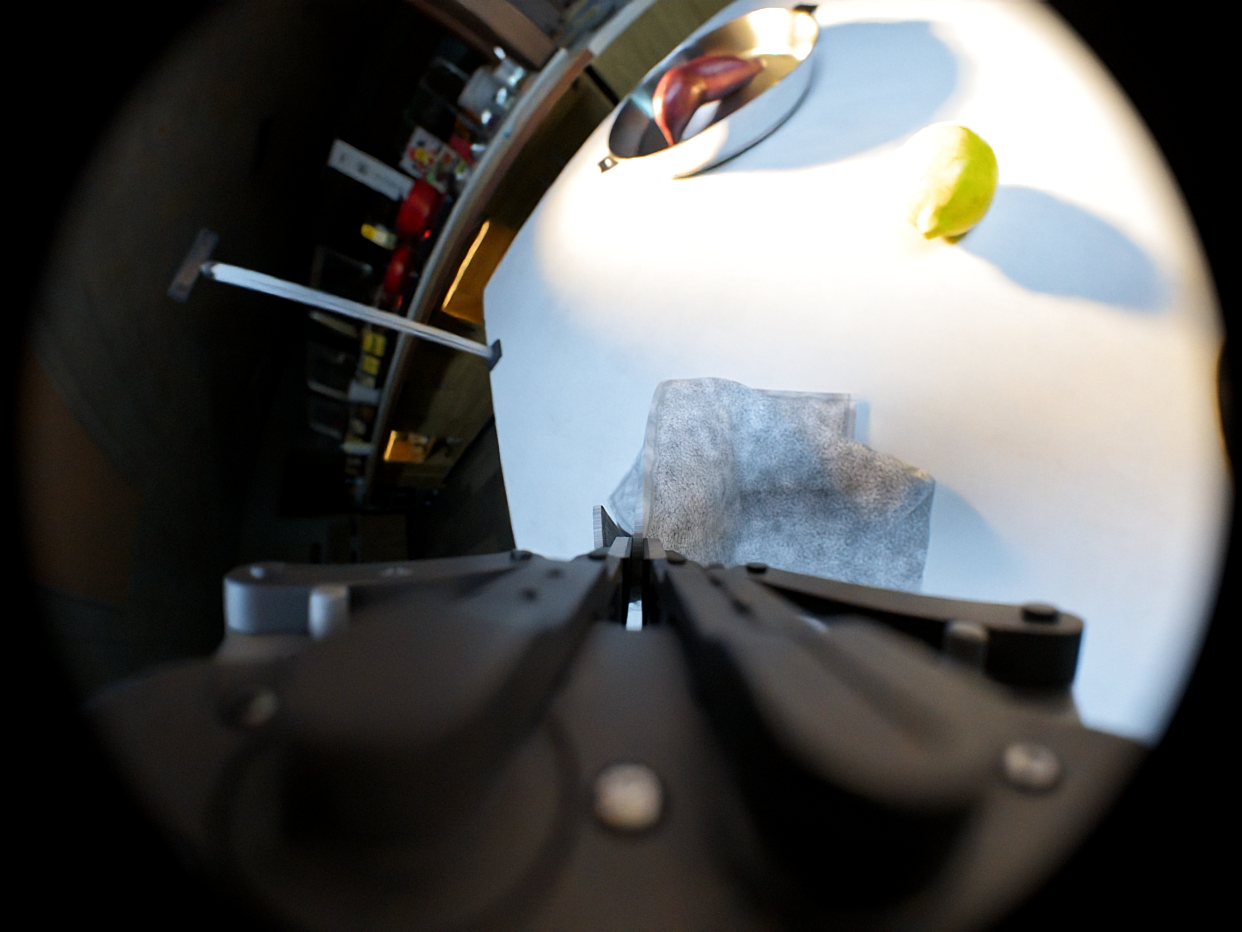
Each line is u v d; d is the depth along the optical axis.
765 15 0.170
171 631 0.791
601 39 0.459
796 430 0.184
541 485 0.421
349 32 0.923
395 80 1.902
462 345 0.543
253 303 2.016
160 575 0.811
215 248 1.055
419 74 1.967
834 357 0.189
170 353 0.895
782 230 0.221
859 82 0.156
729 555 0.188
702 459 0.162
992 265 0.110
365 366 1.261
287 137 1.240
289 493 5.210
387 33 1.354
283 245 2.257
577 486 0.365
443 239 0.865
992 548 0.107
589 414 0.367
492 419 2.131
